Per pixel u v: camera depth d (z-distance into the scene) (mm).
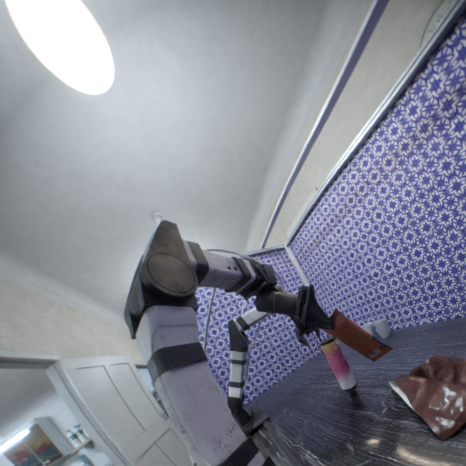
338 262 955
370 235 687
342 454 315
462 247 419
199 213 1233
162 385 104
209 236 1717
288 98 451
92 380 774
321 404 566
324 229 854
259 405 889
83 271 704
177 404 106
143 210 748
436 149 245
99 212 482
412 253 597
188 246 146
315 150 793
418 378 357
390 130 274
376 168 421
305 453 370
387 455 258
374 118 258
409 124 228
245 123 543
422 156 288
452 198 329
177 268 114
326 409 520
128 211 653
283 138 784
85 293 877
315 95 434
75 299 783
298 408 624
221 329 964
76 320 770
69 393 555
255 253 1044
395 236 601
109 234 676
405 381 364
